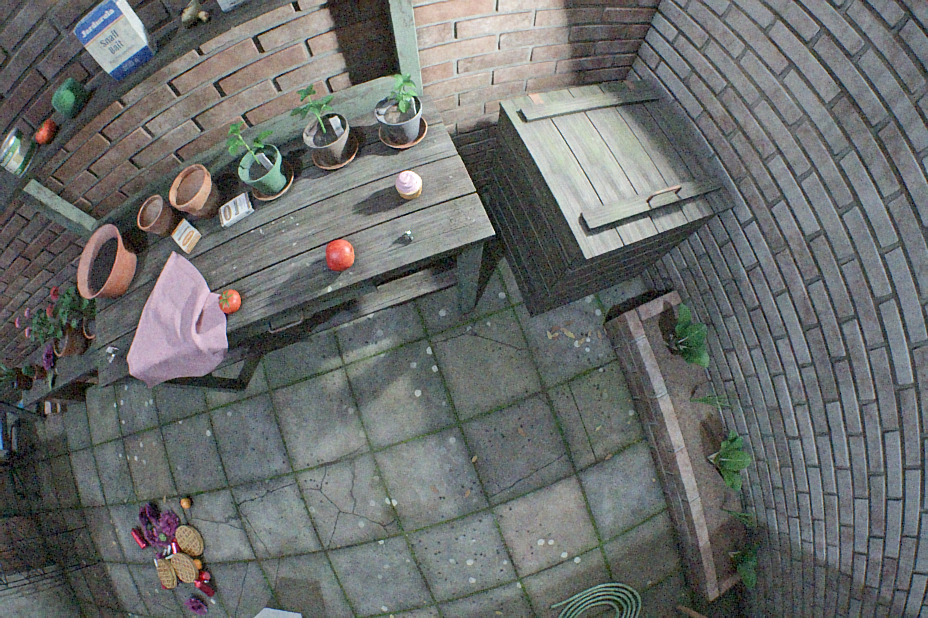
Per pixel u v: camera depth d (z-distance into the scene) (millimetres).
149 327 757
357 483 1411
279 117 812
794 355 810
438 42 827
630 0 785
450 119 1162
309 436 1464
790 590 744
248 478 1404
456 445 1454
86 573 1118
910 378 369
